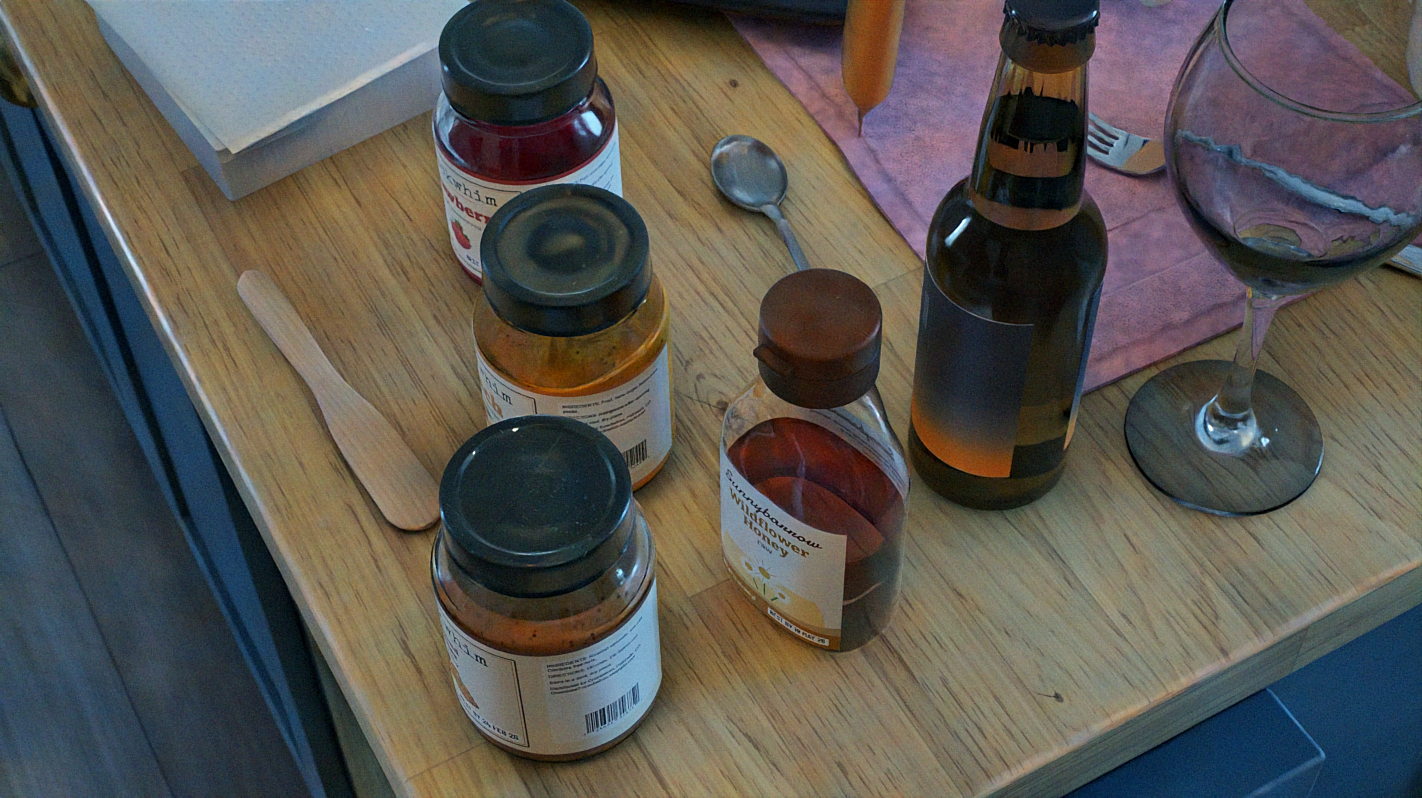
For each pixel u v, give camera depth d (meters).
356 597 0.744
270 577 1.253
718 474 0.776
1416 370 0.804
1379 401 0.794
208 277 0.841
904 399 0.798
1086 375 0.801
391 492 0.766
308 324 0.825
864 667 0.724
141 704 1.781
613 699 0.676
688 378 0.805
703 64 0.916
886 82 0.856
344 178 0.875
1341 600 0.740
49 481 1.930
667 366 0.735
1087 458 0.779
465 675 0.674
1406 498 0.766
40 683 1.795
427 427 0.792
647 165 0.878
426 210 0.863
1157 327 0.815
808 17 0.899
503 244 0.702
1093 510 0.764
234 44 0.881
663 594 0.744
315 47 0.879
